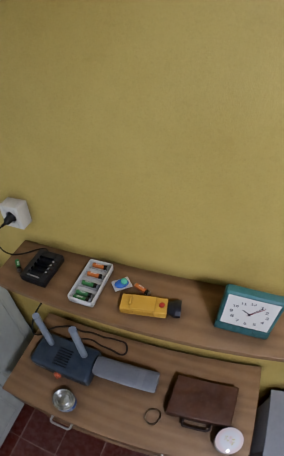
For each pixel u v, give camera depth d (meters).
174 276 0.779
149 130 0.544
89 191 0.691
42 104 0.576
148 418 0.817
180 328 0.642
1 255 1.049
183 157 0.558
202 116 0.493
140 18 0.410
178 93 0.480
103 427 0.786
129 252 0.780
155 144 0.559
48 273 0.759
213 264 0.710
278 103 0.430
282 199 0.540
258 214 0.580
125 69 0.479
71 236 0.820
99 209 0.717
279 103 0.430
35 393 0.875
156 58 0.450
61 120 0.589
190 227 0.661
